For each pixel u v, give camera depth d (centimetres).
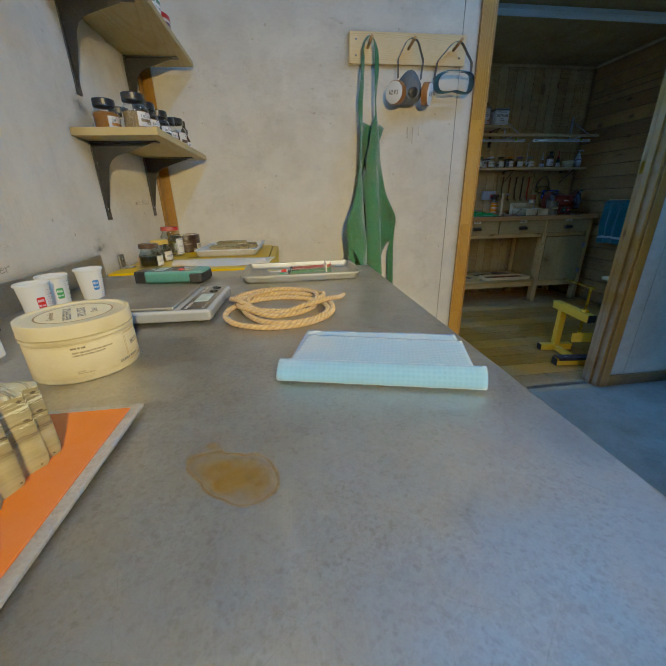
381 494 20.6
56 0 76.3
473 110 137.6
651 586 15.4
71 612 14.9
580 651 13.2
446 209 152.6
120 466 23.3
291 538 18.1
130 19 87.4
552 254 351.5
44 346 32.5
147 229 119.1
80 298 67.0
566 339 267.8
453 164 145.7
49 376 33.8
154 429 27.1
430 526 18.5
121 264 97.9
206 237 143.7
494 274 385.8
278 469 22.8
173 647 13.7
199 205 138.9
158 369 37.1
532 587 15.5
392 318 51.4
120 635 14.1
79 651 13.6
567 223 341.3
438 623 14.2
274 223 145.1
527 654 13.2
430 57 128.9
